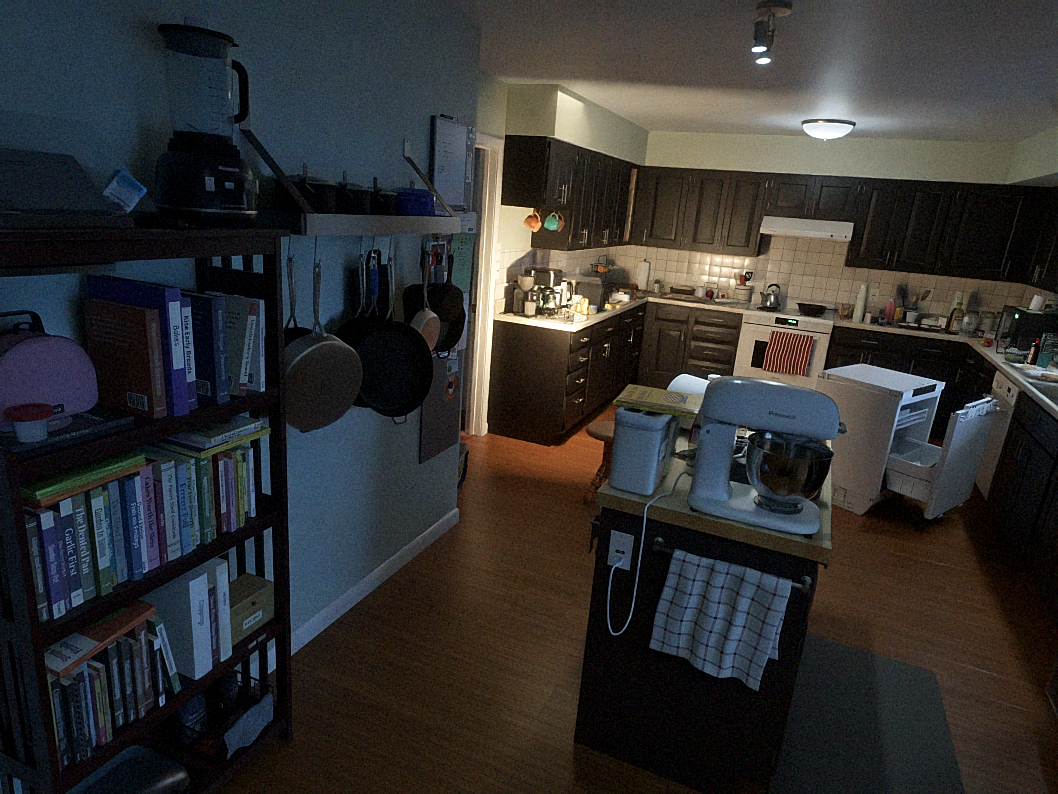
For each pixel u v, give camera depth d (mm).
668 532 1934
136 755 1793
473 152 3120
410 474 3134
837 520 4099
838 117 4738
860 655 2801
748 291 6593
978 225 5595
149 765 1765
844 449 4224
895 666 2751
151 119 1662
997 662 2868
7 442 1265
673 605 1922
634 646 2068
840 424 1804
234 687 2103
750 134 6071
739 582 1834
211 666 1796
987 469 4381
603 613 2085
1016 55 2812
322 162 2227
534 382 4850
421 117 2693
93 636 1497
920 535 3994
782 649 1880
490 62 3783
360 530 2837
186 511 1631
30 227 1197
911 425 4433
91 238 1260
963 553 3815
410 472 3130
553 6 2606
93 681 1490
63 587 1396
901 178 5700
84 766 1491
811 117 4829
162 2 1636
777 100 4250
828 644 2854
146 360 1485
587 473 4493
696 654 1921
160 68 1660
